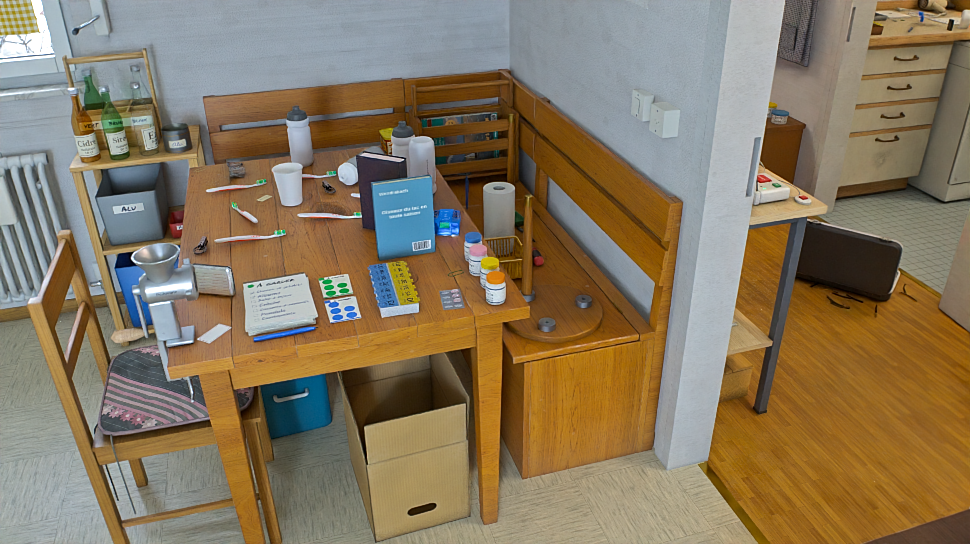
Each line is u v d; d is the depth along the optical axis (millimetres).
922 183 4203
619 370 2227
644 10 2073
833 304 3175
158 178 2857
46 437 2492
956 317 3044
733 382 2607
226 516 2195
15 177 2753
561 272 2508
